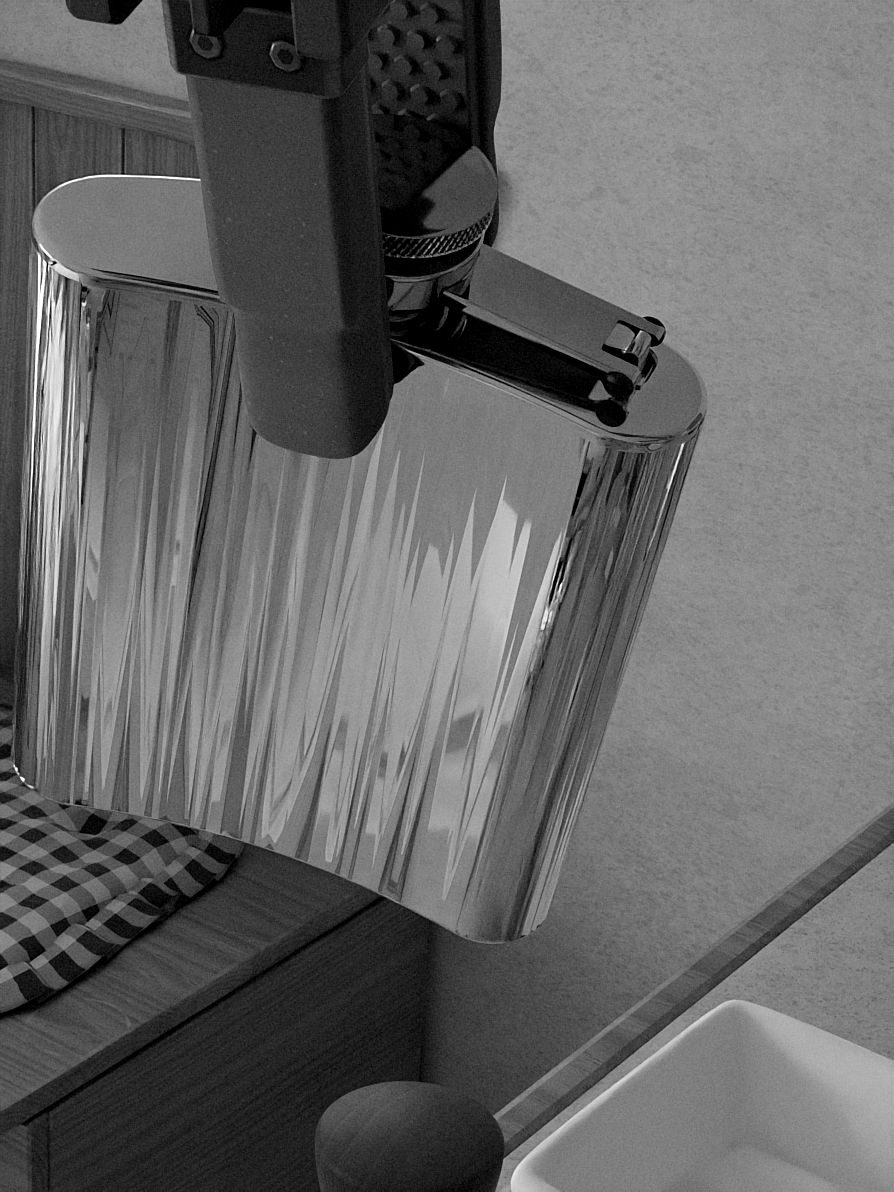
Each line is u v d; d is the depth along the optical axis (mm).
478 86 327
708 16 1498
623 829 1723
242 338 312
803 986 786
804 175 1490
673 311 1574
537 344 320
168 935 1671
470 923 395
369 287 302
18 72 1820
